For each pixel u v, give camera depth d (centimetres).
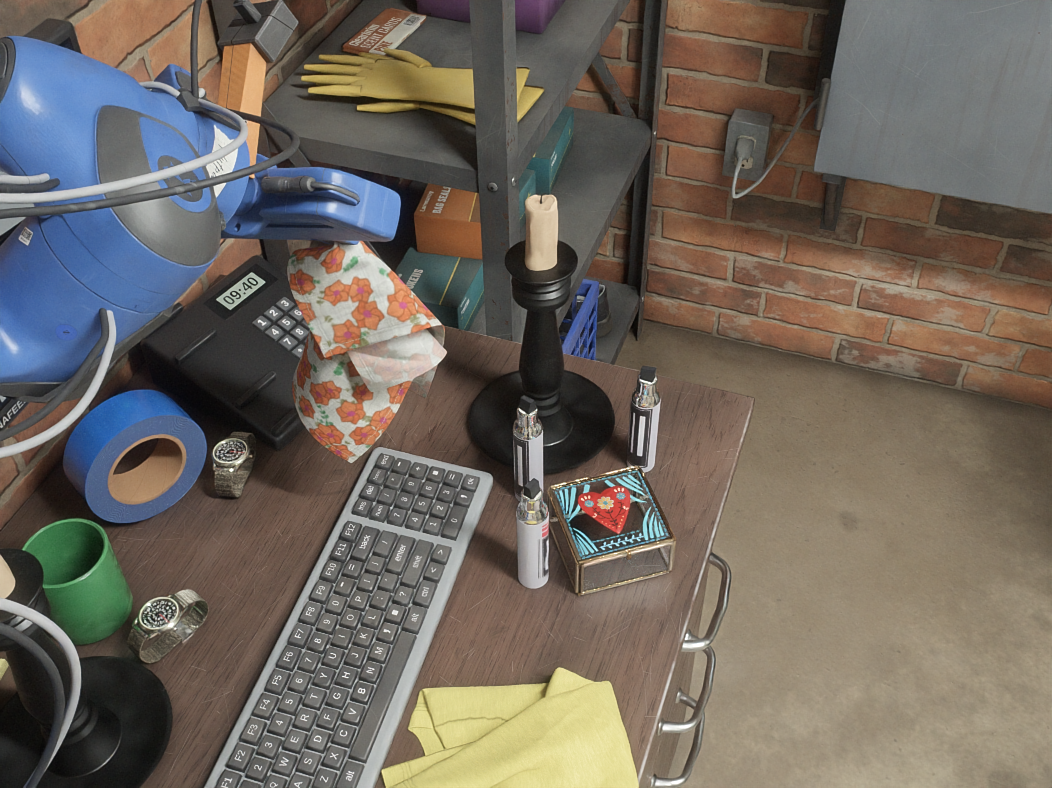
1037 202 174.3
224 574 115.5
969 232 212.0
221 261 150.5
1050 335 221.0
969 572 204.7
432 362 101.9
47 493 123.4
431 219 170.6
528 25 160.3
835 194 196.9
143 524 120.2
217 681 106.9
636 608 112.1
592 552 110.2
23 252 67.1
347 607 110.5
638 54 210.4
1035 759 179.4
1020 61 161.0
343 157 143.0
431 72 149.0
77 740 98.7
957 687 188.5
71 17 113.4
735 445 127.1
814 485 219.4
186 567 116.2
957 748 180.9
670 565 113.8
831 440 227.6
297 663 106.0
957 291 221.4
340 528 117.0
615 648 108.9
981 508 215.0
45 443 124.7
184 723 103.9
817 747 181.3
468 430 129.2
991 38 160.2
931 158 175.3
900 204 212.9
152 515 120.7
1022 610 198.9
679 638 109.6
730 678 190.2
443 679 106.8
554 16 164.6
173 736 103.0
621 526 112.4
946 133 171.8
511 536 118.5
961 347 229.8
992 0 156.7
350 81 147.5
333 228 82.9
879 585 203.0
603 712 101.4
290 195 80.8
